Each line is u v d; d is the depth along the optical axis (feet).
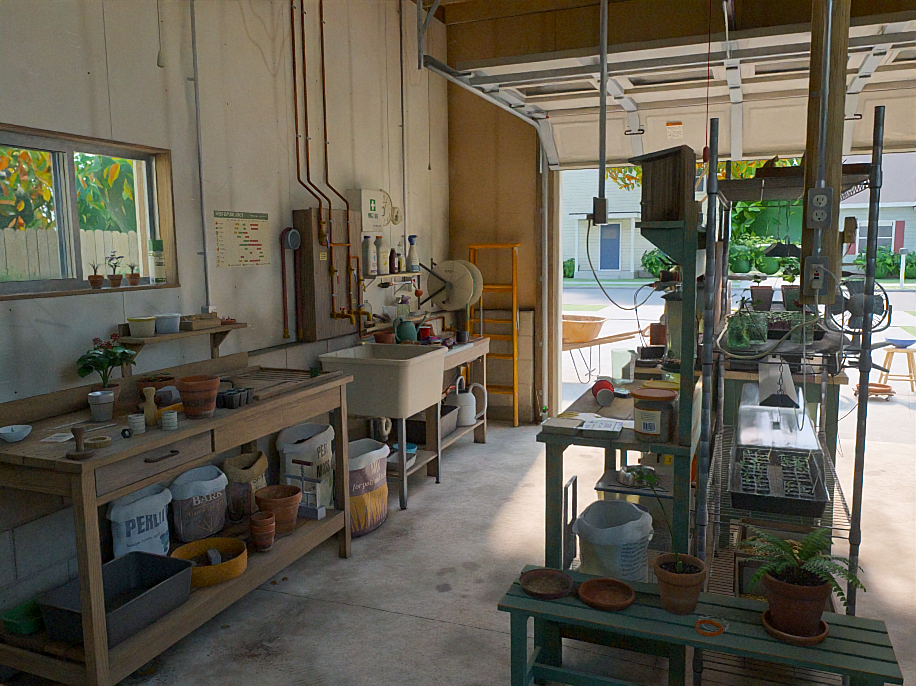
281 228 13.270
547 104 16.795
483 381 17.684
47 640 7.591
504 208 19.832
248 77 12.269
